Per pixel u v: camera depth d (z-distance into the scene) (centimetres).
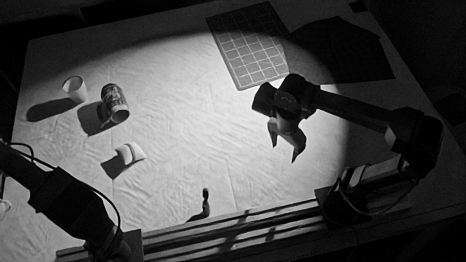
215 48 151.7
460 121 163.3
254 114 131.3
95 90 143.9
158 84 143.0
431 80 199.9
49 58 156.7
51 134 133.4
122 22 166.2
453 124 163.6
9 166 68.4
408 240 158.3
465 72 175.7
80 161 125.9
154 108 136.4
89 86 145.4
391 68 138.5
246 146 124.1
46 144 131.1
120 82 145.2
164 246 107.1
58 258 103.1
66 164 125.6
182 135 128.6
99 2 167.2
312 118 128.4
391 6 228.5
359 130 124.1
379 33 149.5
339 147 121.1
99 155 126.6
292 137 89.8
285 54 146.0
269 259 103.0
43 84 148.2
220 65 146.1
